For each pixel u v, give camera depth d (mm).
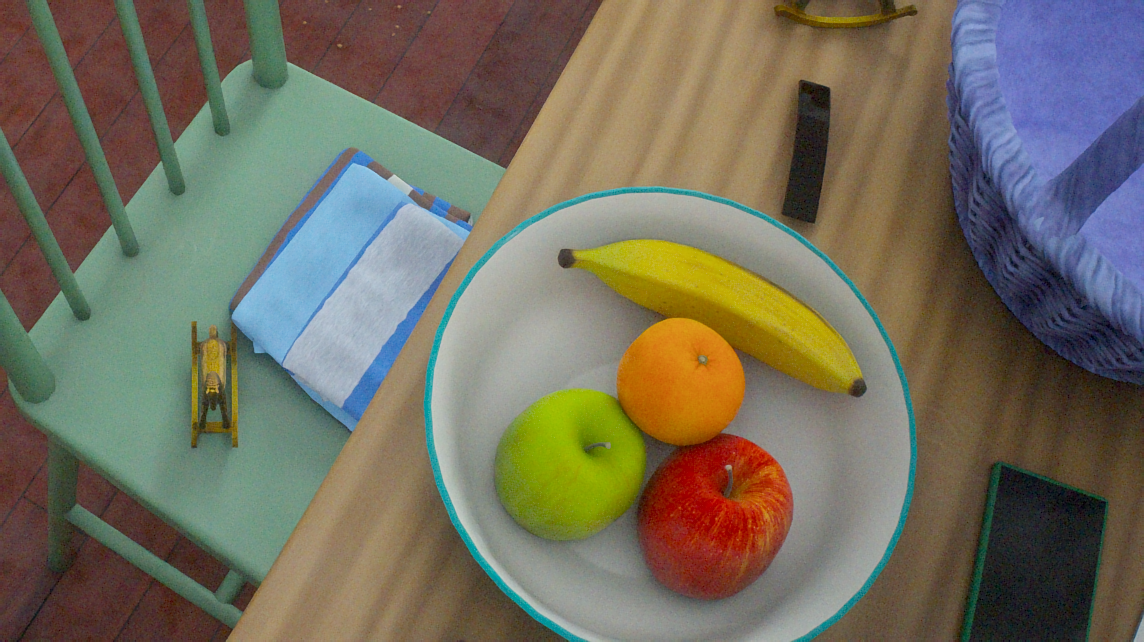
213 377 1049
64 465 1230
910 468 693
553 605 719
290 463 1095
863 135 888
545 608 697
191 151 1226
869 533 695
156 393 1121
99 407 1115
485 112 1780
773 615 700
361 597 748
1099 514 756
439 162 1223
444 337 730
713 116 893
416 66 1811
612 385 799
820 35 925
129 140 1755
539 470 708
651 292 760
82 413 1112
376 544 762
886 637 735
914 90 905
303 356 1103
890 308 830
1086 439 789
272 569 756
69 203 1713
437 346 724
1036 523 754
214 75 1174
